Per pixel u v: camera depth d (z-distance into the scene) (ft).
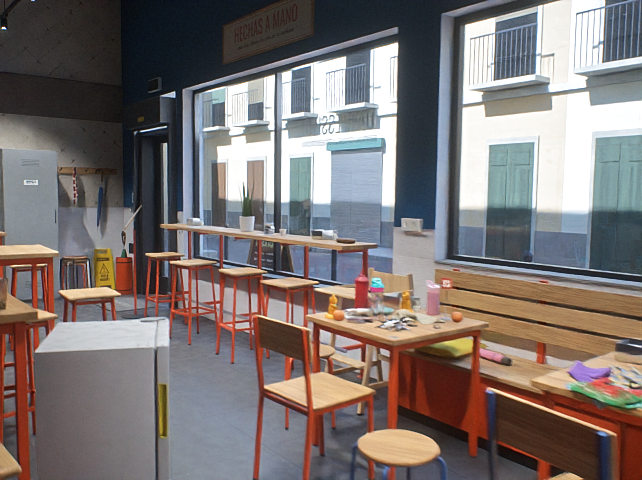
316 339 10.925
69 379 6.953
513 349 11.989
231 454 10.725
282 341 9.145
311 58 17.414
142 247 26.845
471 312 12.545
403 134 14.098
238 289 20.400
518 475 10.054
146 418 7.199
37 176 24.538
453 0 12.795
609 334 10.277
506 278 11.850
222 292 17.086
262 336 9.540
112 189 28.148
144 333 7.802
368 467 9.792
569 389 6.932
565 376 7.442
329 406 9.019
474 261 13.171
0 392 9.967
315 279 17.702
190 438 11.398
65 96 26.473
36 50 25.731
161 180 26.720
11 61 25.177
